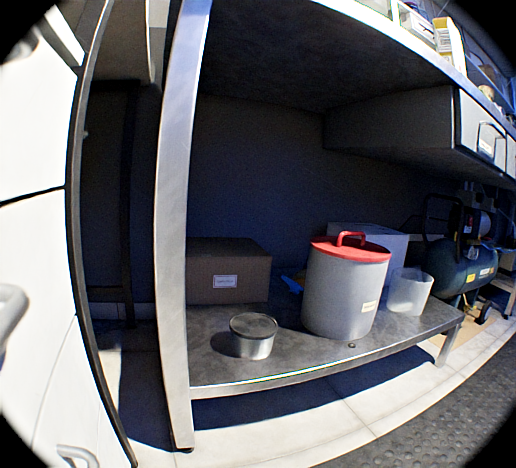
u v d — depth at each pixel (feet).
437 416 1.653
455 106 1.398
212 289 2.276
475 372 2.137
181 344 1.180
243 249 2.495
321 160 3.404
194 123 2.791
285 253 3.555
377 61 1.396
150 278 3.049
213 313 2.159
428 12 3.407
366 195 3.779
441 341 2.895
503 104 3.992
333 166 3.483
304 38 1.287
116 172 2.639
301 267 3.691
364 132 2.323
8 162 0.331
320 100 2.608
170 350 1.169
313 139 3.296
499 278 3.719
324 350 1.755
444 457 1.179
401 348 1.864
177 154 0.983
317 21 1.061
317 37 1.248
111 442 0.821
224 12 1.042
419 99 1.653
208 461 1.371
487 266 2.981
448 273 2.841
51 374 0.483
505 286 3.363
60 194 0.649
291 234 3.516
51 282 0.579
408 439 1.477
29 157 0.419
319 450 1.512
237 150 3.028
